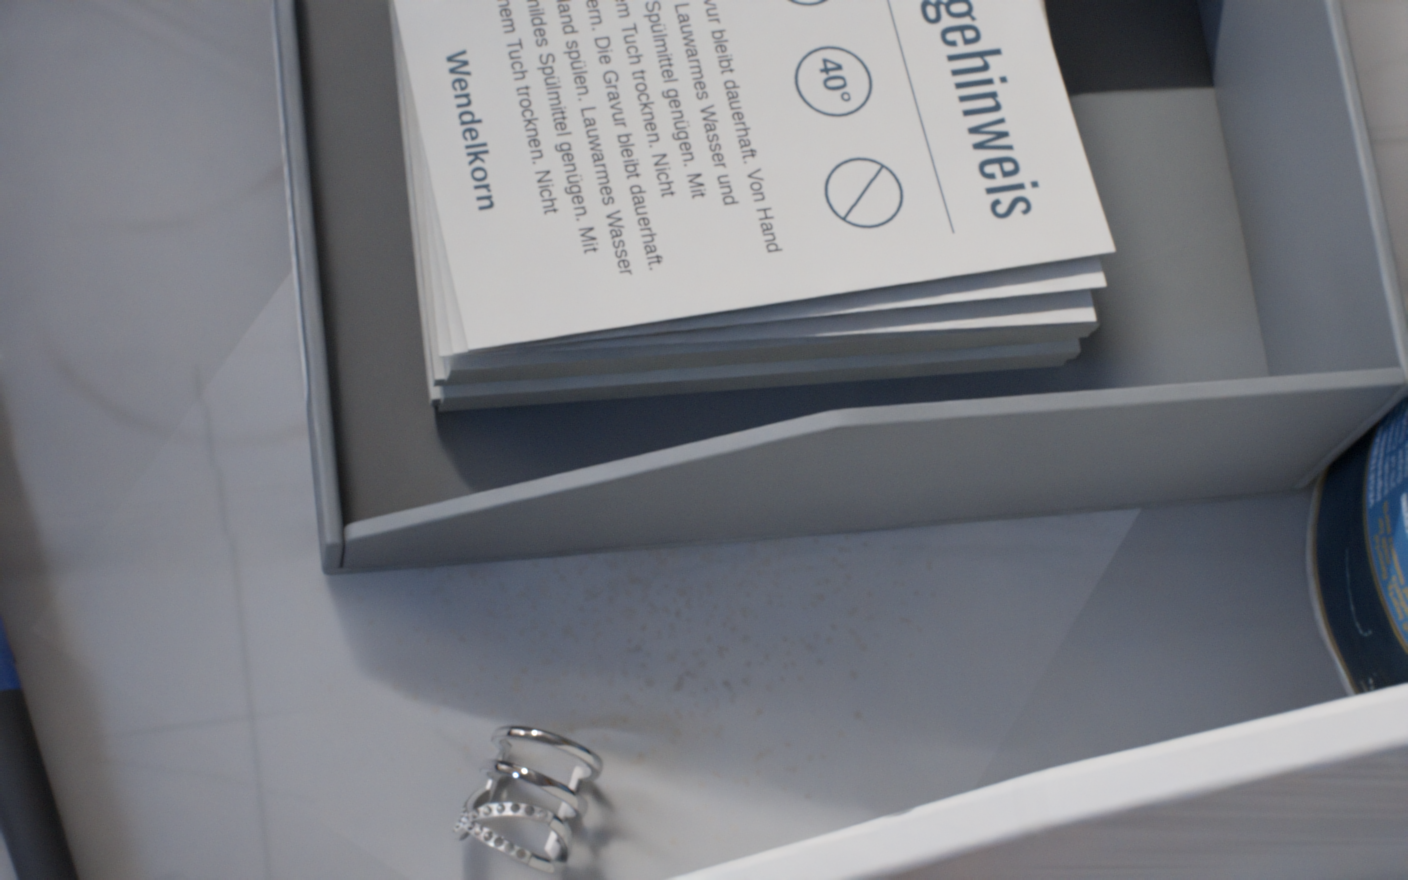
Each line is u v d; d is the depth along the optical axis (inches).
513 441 20.12
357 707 19.68
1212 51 21.61
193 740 19.45
